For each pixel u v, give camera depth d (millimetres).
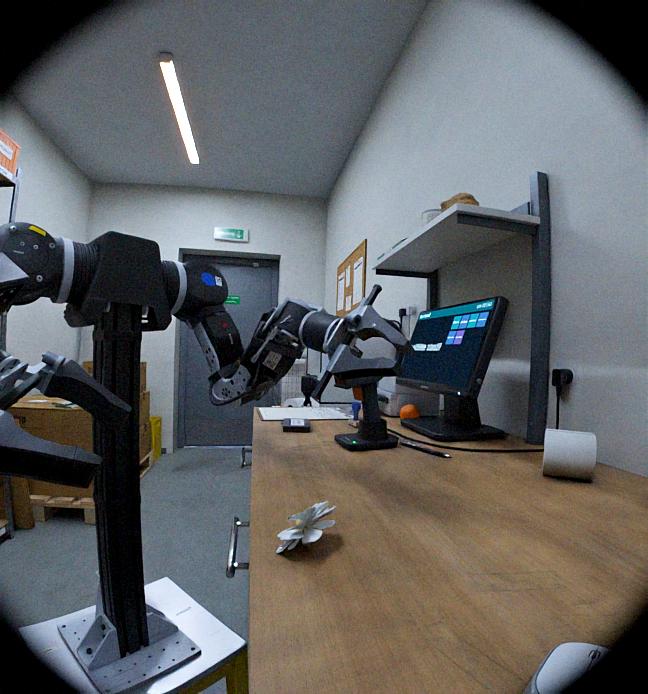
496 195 1033
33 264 459
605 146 653
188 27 1589
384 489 538
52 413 1970
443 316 990
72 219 3014
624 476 578
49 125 2326
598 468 632
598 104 652
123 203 3393
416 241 1011
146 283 585
